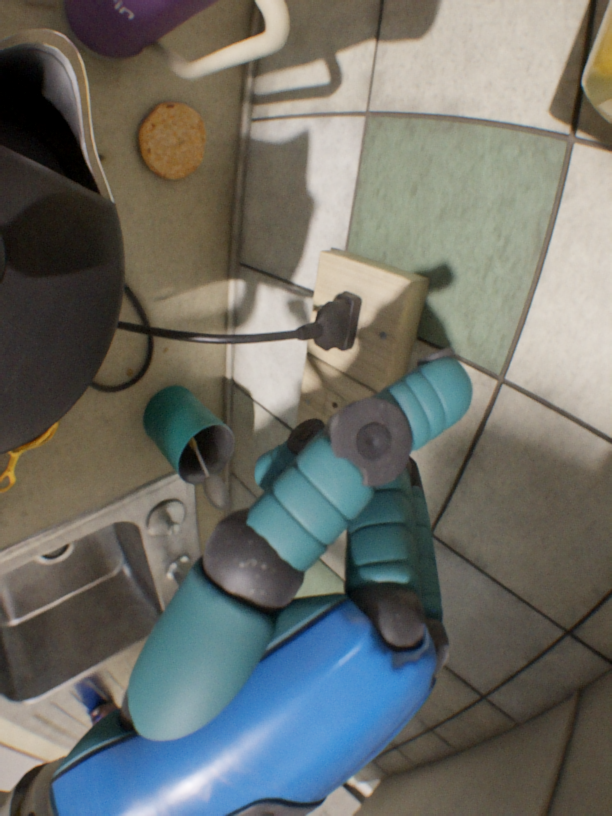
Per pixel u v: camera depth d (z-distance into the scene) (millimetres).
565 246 164
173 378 407
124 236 294
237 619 58
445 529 280
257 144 317
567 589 204
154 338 366
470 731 307
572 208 154
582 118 131
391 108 212
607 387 165
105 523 411
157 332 214
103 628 573
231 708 52
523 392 210
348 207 267
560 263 169
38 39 61
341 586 414
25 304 88
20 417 102
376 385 260
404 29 180
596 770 119
